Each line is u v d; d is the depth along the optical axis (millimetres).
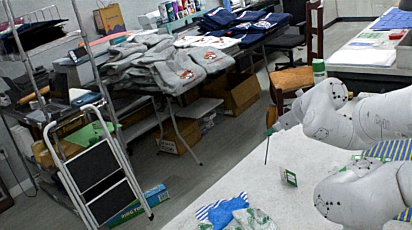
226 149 3183
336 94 786
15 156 3214
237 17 3946
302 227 1061
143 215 2575
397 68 1629
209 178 2828
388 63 1681
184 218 1236
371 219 584
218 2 4991
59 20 2107
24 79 2693
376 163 724
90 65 3113
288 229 1069
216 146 3275
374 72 1710
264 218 1128
